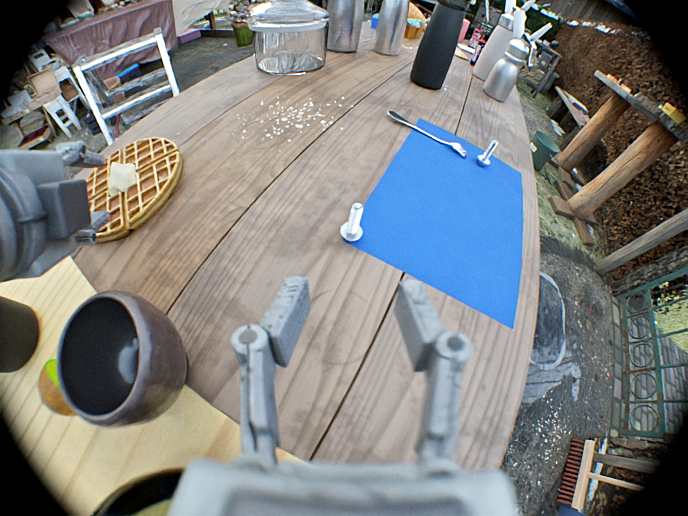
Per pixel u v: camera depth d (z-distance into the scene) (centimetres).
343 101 37.5
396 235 25.7
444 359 8.0
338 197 27.1
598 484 62.7
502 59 43.1
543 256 127.1
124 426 8.6
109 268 19.7
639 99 70.4
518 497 63.9
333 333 20.4
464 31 78.4
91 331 11.6
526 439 77.3
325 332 20.4
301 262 23.0
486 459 15.9
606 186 114.7
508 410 18.3
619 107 107.3
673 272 76.5
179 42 244.3
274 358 10.0
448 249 25.8
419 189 29.3
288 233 24.3
